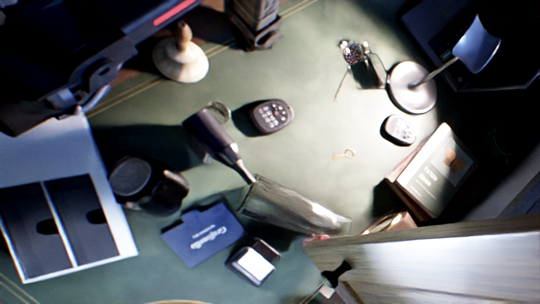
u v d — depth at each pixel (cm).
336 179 99.8
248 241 89.5
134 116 81.6
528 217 22.9
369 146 104.7
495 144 113.4
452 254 28.7
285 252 93.0
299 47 97.9
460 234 26.7
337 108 101.3
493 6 126.1
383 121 107.1
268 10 74.4
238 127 90.2
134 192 72.6
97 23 48.5
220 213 85.9
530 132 132.6
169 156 83.8
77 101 52.5
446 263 30.2
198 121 73.1
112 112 80.1
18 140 65.5
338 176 100.1
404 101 109.6
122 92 81.0
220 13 90.4
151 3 48.1
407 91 110.6
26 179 65.6
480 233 24.9
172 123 84.5
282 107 93.3
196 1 52.6
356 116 103.6
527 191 96.9
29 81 47.3
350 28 104.6
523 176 116.5
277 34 84.7
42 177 66.5
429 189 106.4
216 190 87.3
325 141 99.2
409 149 110.3
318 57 100.0
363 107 104.7
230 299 87.1
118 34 46.5
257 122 90.7
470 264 27.8
